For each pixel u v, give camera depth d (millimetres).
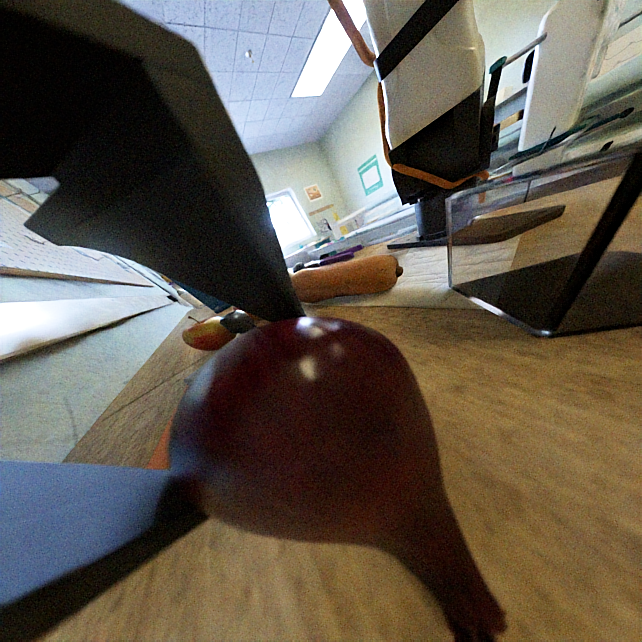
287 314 68
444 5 93
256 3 1189
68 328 251
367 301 165
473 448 51
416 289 146
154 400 175
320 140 3255
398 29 103
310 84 1995
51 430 165
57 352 244
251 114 2024
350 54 1877
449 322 99
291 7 1292
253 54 1465
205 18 1148
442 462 52
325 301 215
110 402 232
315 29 1500
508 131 946
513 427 52
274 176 2993
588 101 778
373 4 99
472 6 105
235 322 180
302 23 1416
